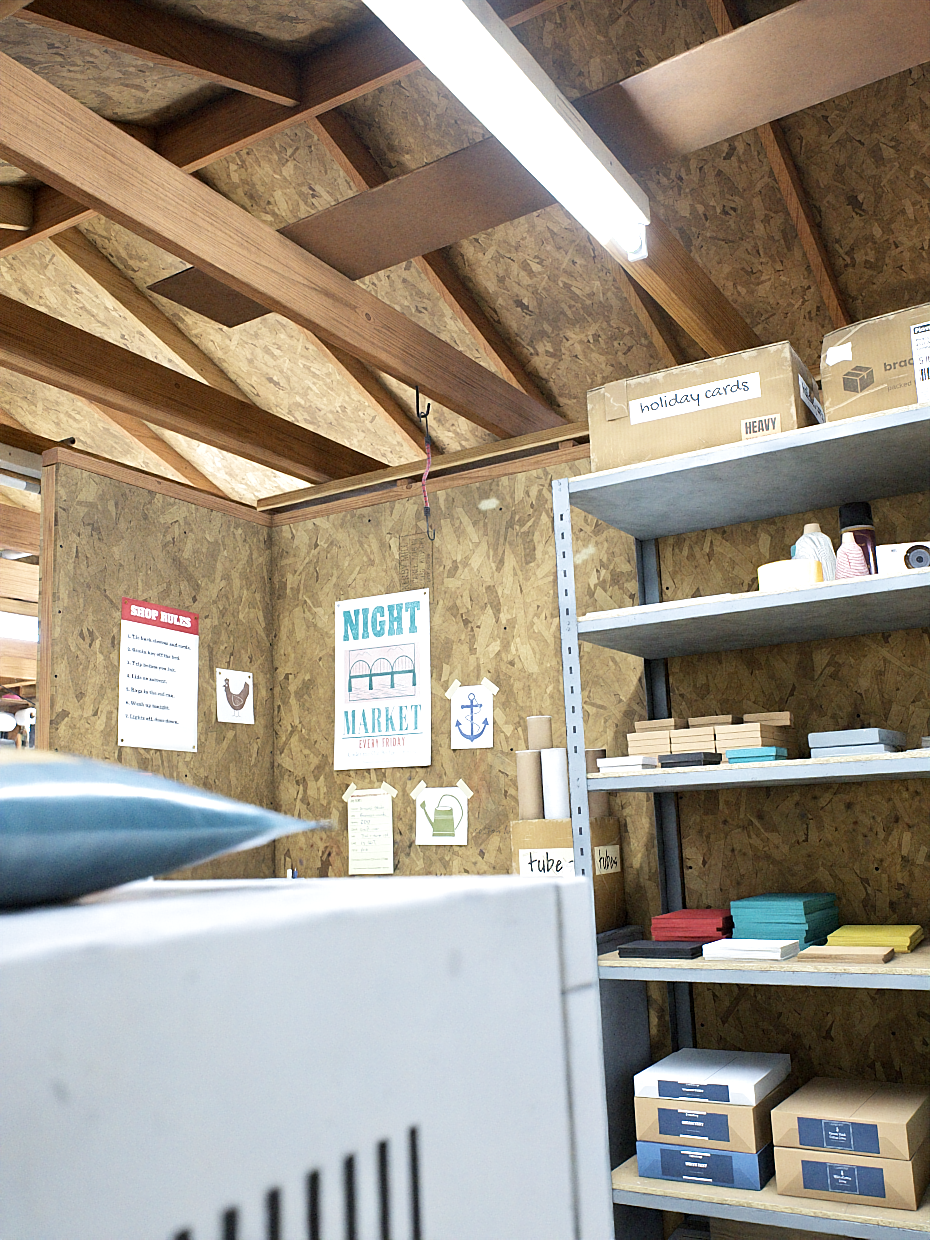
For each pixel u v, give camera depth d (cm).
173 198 185.5
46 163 163.0
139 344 469.4
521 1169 38.8
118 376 252.9
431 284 414.7
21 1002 22.8
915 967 178.6
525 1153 39.2
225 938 28.0
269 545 320.6
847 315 395.0
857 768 185.5
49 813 34.5
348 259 220.6
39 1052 23.0
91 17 265.7
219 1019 27.5
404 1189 33.0
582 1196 42.4
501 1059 38.6
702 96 175.3
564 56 327.5
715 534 252.5
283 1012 29.5
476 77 141.4
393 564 298.2
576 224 380.4
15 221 392.1
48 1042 23.2
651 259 202.4
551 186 173.3
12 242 403.5
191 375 464.6
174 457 532.0
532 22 319.8
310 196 387.0
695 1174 196.0
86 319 460.5
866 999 223.4
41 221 396.1
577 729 212.5
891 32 162.7
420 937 35.3
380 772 291.6
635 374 440.5
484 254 398.2
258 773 304.2
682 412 216.7
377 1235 31.6
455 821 277.7
